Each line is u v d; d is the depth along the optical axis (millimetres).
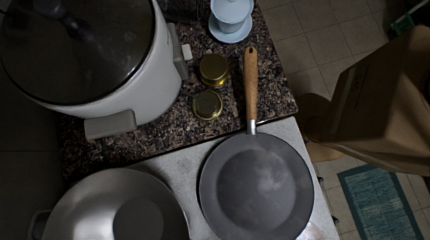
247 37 412
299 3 1407
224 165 353
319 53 1338
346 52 1334
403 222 1143
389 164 558
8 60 217
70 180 379
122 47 212
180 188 360
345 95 603
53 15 188
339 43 1346
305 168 343
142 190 336
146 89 246
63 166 377
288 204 339
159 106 317
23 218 286
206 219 332
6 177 280
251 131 349
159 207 343
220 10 341
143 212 343
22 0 226
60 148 383
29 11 218
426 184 1177
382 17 1370
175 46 290
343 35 1355
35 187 317
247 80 337
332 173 1203
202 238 345
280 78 395
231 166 352
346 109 568
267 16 1397
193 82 398
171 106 391
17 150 306
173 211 317
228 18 341
